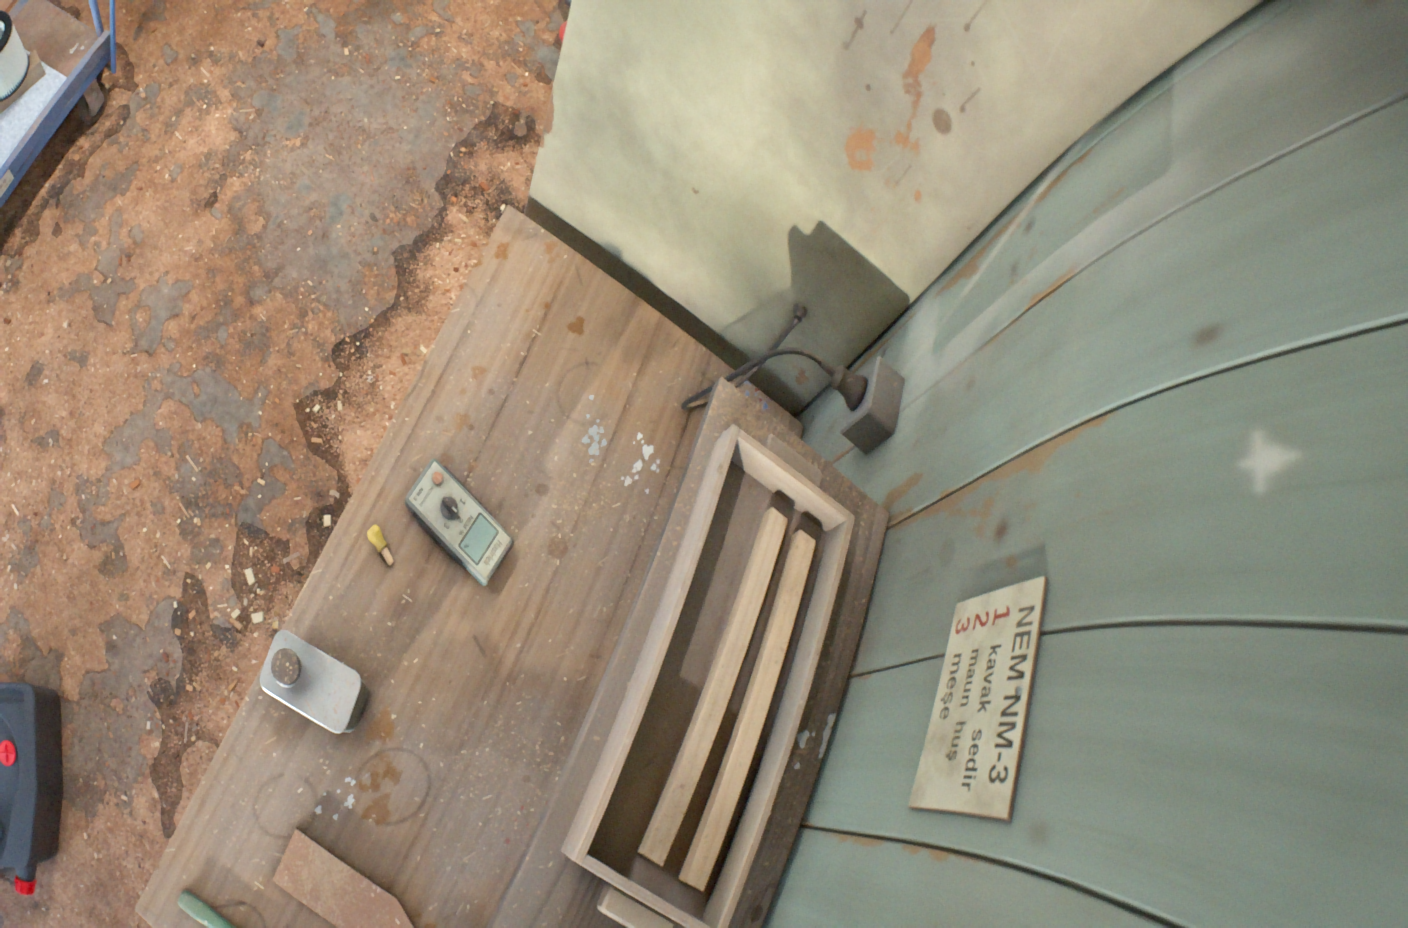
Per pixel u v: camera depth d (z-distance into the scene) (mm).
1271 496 302
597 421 1069
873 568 666
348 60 2339
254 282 2063
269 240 2109
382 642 955
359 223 2140
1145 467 363
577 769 600
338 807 882
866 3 610
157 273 2059
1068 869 311
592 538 1013
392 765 904
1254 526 303
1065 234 522
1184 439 348
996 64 552
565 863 573
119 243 2086
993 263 639
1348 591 269
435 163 2220
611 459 1051
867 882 450
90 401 1924
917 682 510
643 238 1099
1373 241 318
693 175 943
